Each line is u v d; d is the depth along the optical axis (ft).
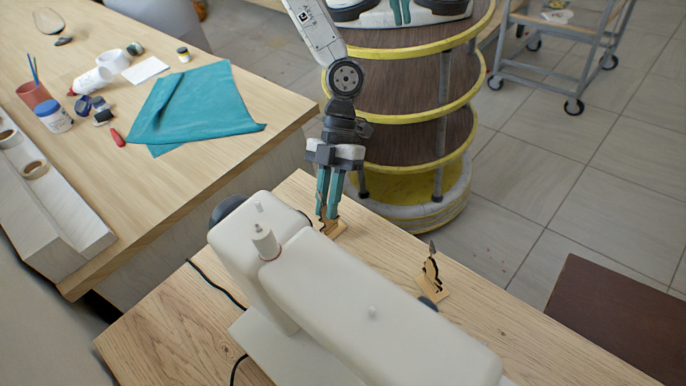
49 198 3.240
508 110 7.180
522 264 5.125
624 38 8.221
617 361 2.007
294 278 1.485
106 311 3.786
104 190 3.391
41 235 2.673
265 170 3.789
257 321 2.143
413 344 1.267
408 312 1.340
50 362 1.827
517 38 8.754
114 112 4.207
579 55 8.027
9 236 2.707
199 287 2.620
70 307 2.840
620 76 7.411
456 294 2.356
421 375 1.202
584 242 5.218
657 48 7.844
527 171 6.159
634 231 5.232
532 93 7.413
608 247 5.127
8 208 2.901
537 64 8.006
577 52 8.106
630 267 4.910
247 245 1.617
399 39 3.548
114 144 3.820
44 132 4.123
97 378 2.174
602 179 5.870
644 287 3.186
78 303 3.124
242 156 3.455
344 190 5.616
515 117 7.029
